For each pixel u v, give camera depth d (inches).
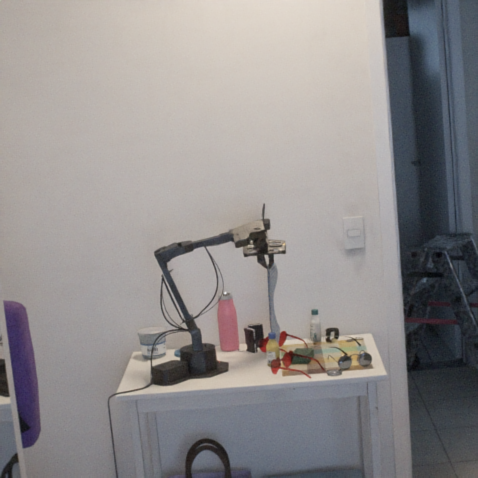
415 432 213.10
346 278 170.91
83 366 173.71
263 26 164.83
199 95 166.63
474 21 239.42
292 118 167.02
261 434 175.15
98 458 176.18
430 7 250.66
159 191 169.07
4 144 168.16
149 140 167.82
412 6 273.89
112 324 172.55
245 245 156.12
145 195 169.19
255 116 167.04
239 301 171.70
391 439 175.07
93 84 166.53
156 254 154.70
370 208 169.09
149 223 169.89
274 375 153.82
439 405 227.35
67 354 173.43
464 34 239.92
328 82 166.07
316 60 165.56
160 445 175.68
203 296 171.64
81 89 166.67
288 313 171.92
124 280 171.38
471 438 206.95
